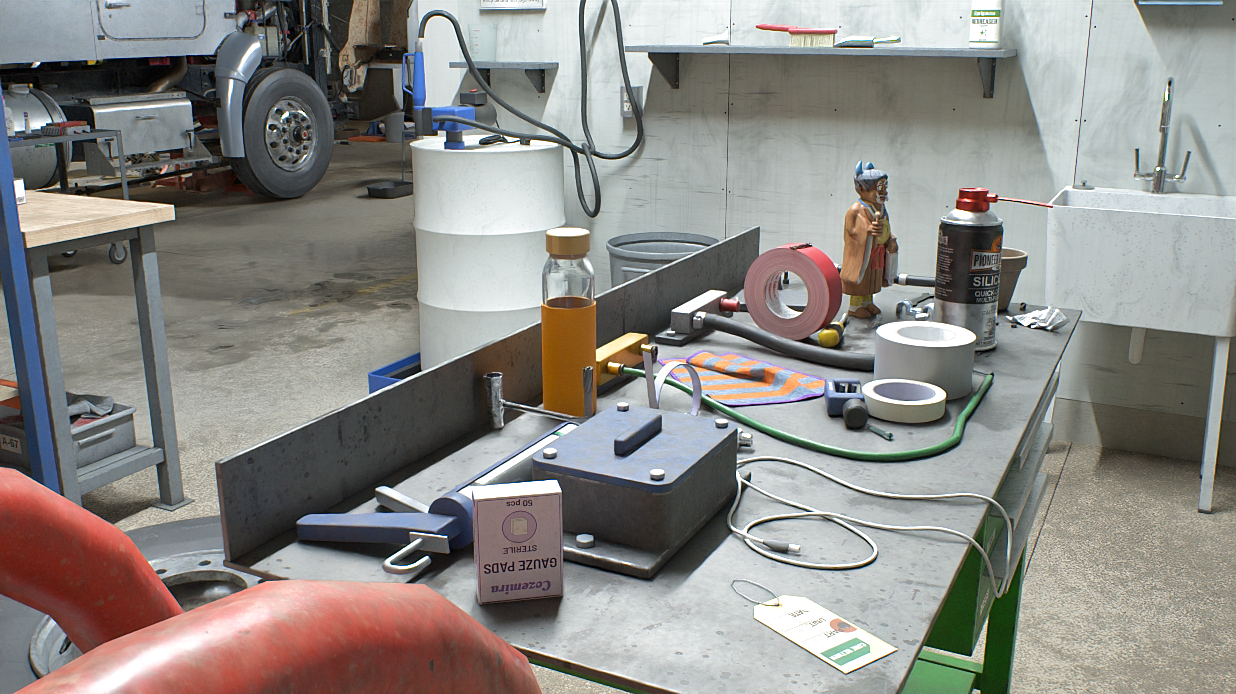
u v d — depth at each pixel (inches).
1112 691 94.44
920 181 152.32
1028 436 62.72
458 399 53.20
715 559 41.46
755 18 157.42
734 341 69.89
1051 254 129.17
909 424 55.36
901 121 151.53
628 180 172.96
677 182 169.20
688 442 44.48
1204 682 95.54
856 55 152.16
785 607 37.95
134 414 162.84
